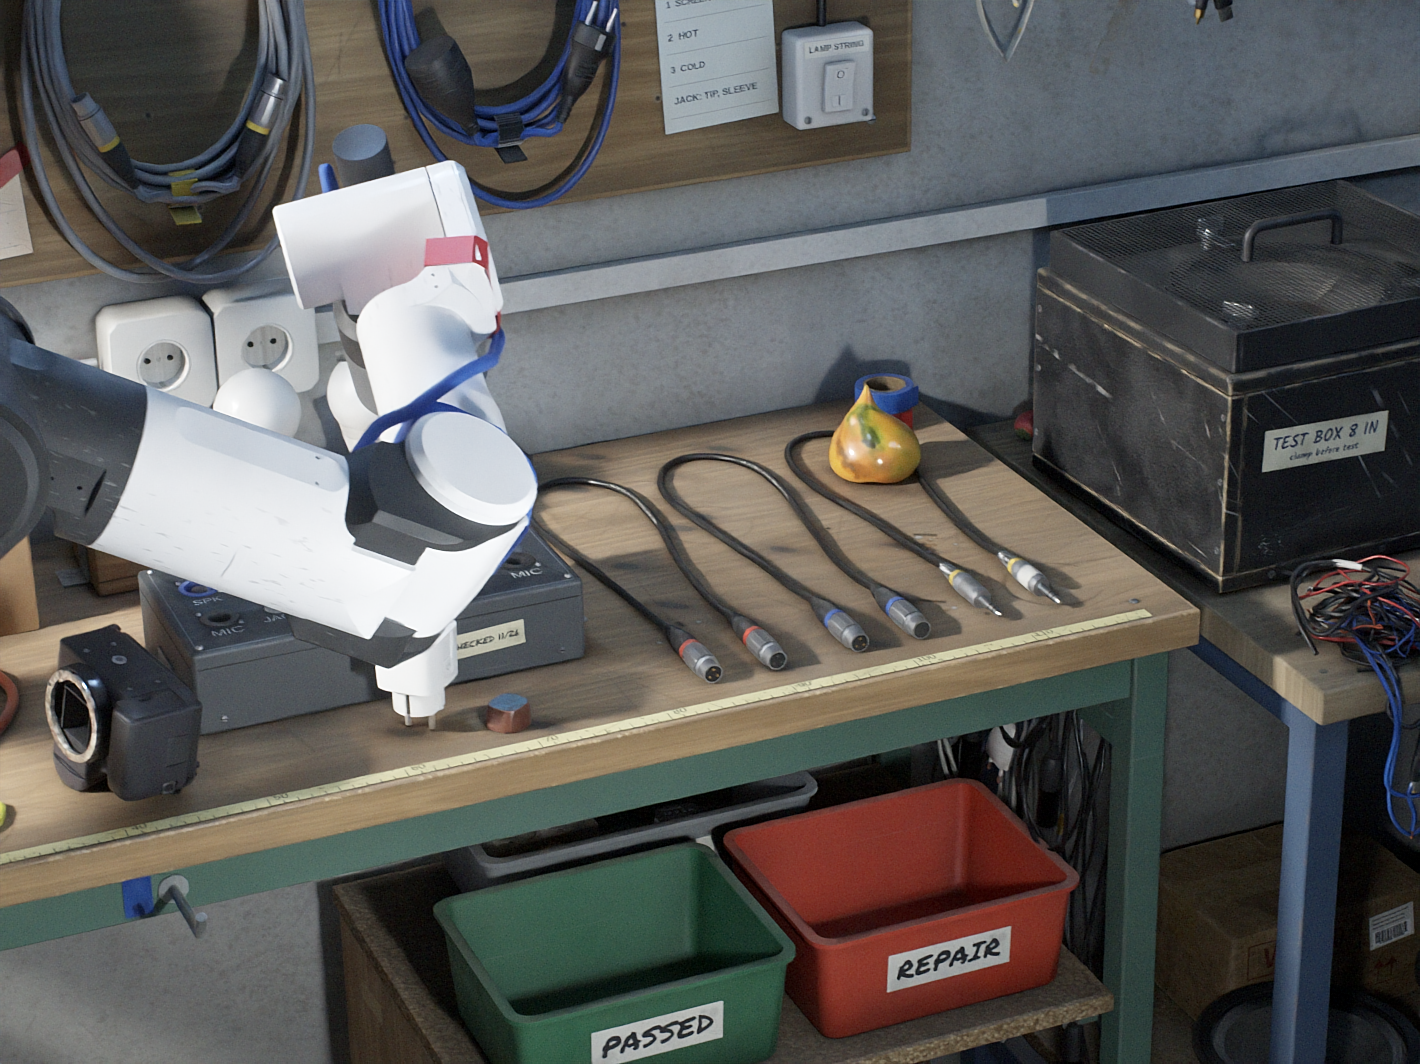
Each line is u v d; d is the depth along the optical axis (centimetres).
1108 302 264.5
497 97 257.9
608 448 273.9
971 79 277.2
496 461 172.8
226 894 219.5
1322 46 290.8
